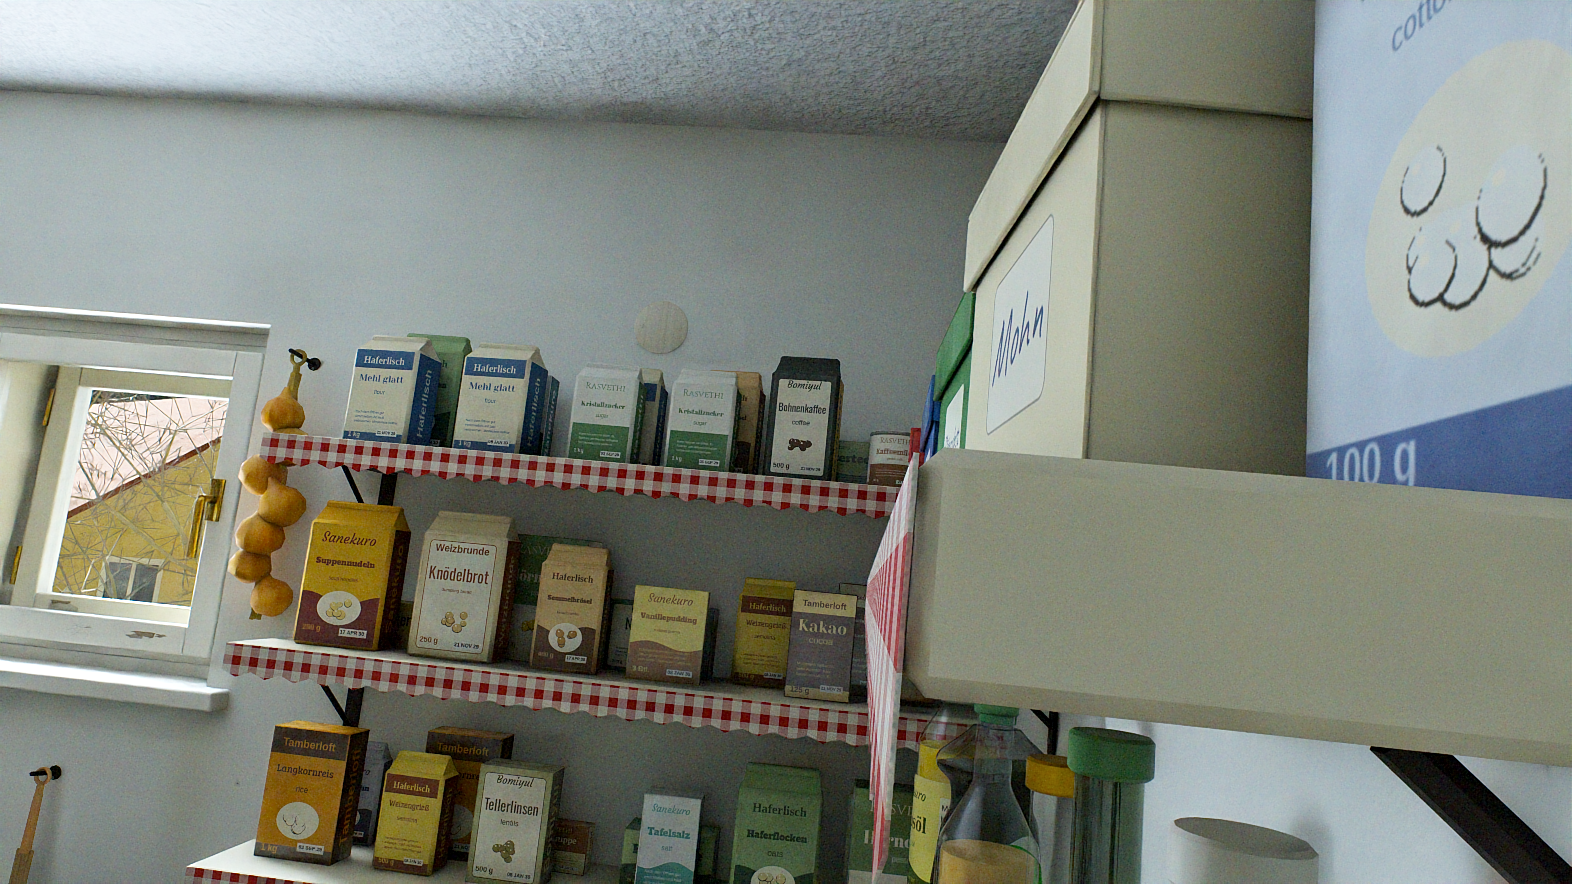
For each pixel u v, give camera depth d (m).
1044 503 0.082
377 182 1.565
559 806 1.290
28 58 1.524
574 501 1.458
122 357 1.606
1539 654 0.077
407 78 1.468
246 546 1.404
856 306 1.467
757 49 1.292
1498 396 0.134
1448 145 0.150
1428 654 0.077
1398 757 0.138
